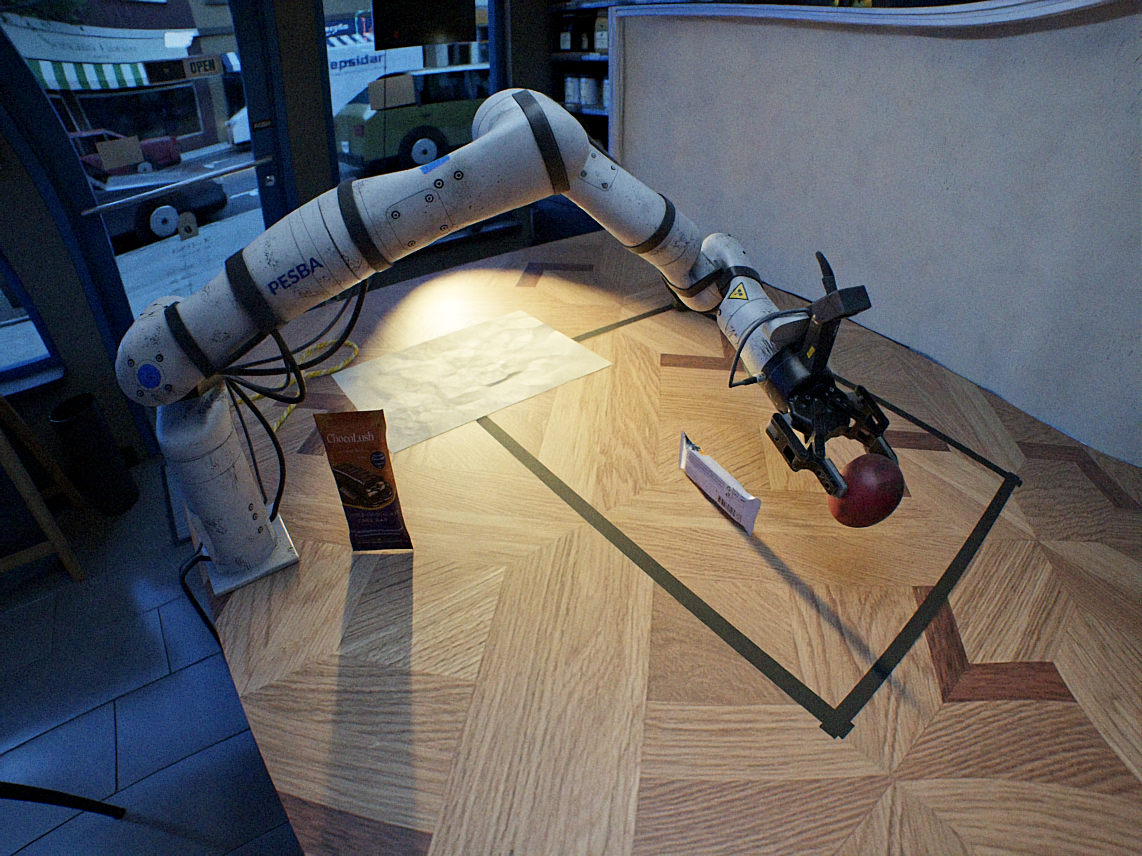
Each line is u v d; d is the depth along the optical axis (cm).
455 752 49.4
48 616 155.7
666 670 56.6
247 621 60.4
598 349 110.9
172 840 106.4
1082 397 83.5
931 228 98.6
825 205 117.6
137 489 208.0
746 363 66.1
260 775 122.0
